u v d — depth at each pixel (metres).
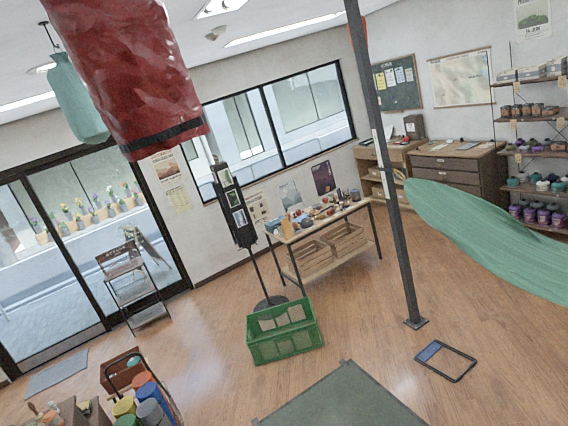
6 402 3.600
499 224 2.027
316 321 3.076
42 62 1.683
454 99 3.985
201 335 3.675
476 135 3.943
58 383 3.640
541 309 2.665
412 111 4.576
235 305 4.002
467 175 3.721
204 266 4.643
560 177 3.364
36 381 3.777
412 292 2.814
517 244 1.891
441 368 2.470
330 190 5.283
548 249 1.824
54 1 0.554
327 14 3.331
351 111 5.220
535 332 2.498
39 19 1.142
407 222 4.569
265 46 4.433
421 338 2.770
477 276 3.226
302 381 2.737
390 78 4.638
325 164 5.157
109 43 0.559
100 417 2.384
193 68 4.111
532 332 2.506
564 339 2.376
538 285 1.655
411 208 4.705
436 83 4.097
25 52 1.438
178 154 4.226
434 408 2.222
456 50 3.728
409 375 2.498
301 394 2.623
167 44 0.610
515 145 3.357
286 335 2.946
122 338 4.072
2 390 3.819
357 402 2.423
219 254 4.703
